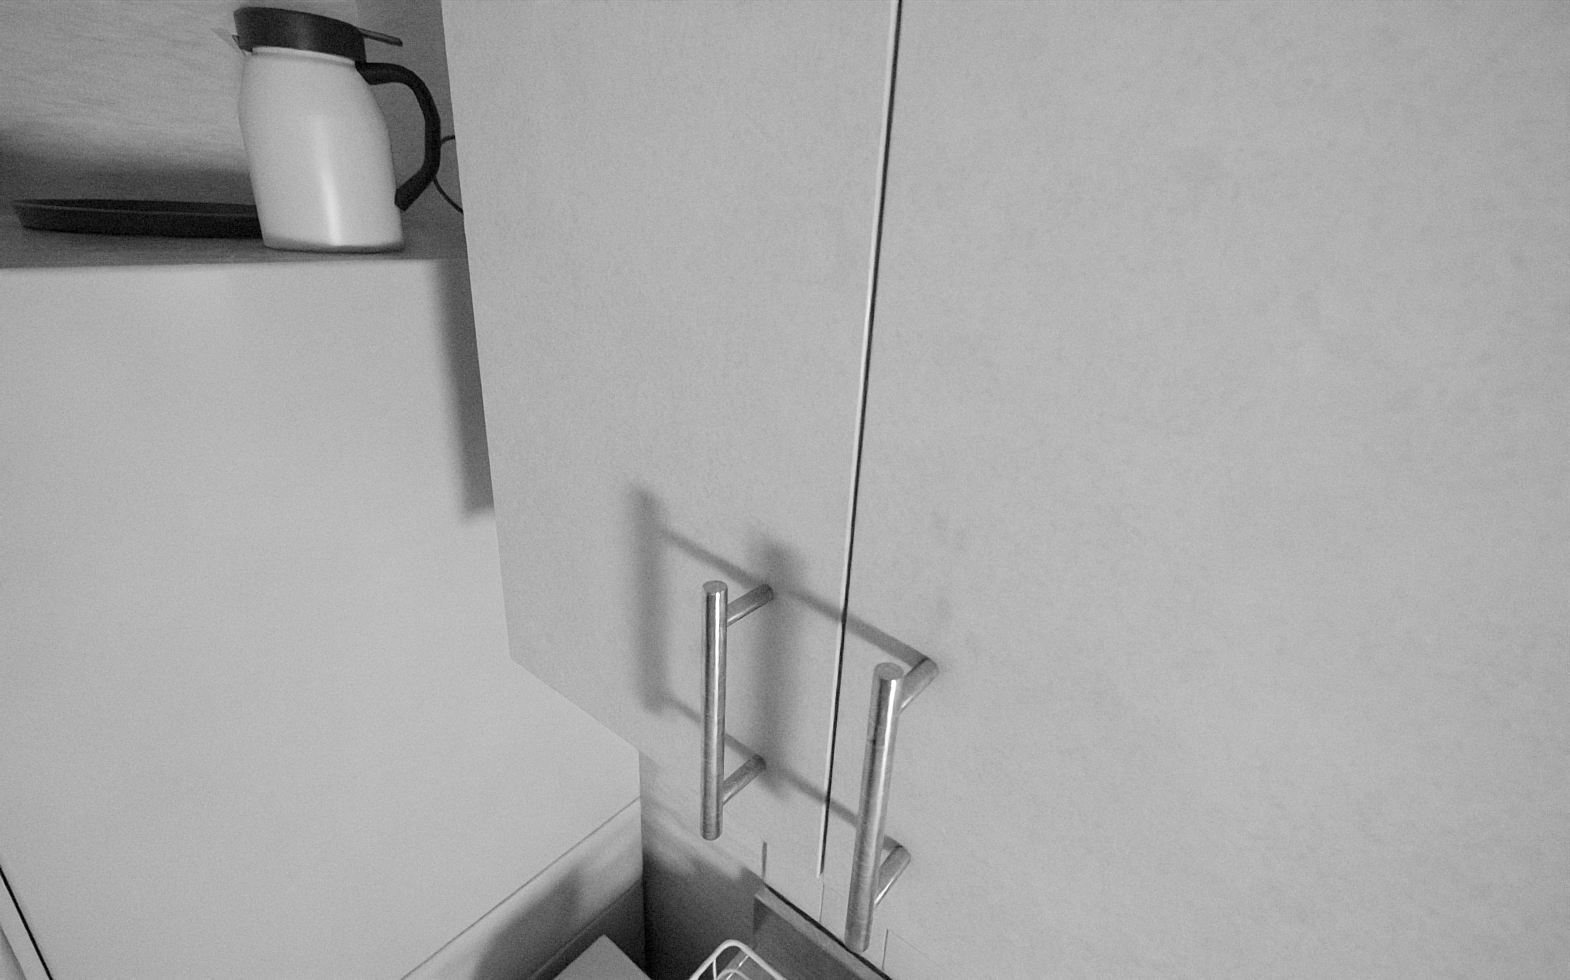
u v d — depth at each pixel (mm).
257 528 632
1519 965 211
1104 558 257
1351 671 219
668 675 445
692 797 1133
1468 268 181
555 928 1090
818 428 323
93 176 970
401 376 698
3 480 500
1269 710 236
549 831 1025
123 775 600
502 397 483
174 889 653
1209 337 220
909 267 275
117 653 575
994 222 251
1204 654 244
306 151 657
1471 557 195
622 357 395
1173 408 231
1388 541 205
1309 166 195
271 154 654
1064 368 249
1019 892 318
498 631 866
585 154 372
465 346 742
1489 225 177
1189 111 208
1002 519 278
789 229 305
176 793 635
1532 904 206
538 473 479
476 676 857
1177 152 213
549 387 446
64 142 941
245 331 589
